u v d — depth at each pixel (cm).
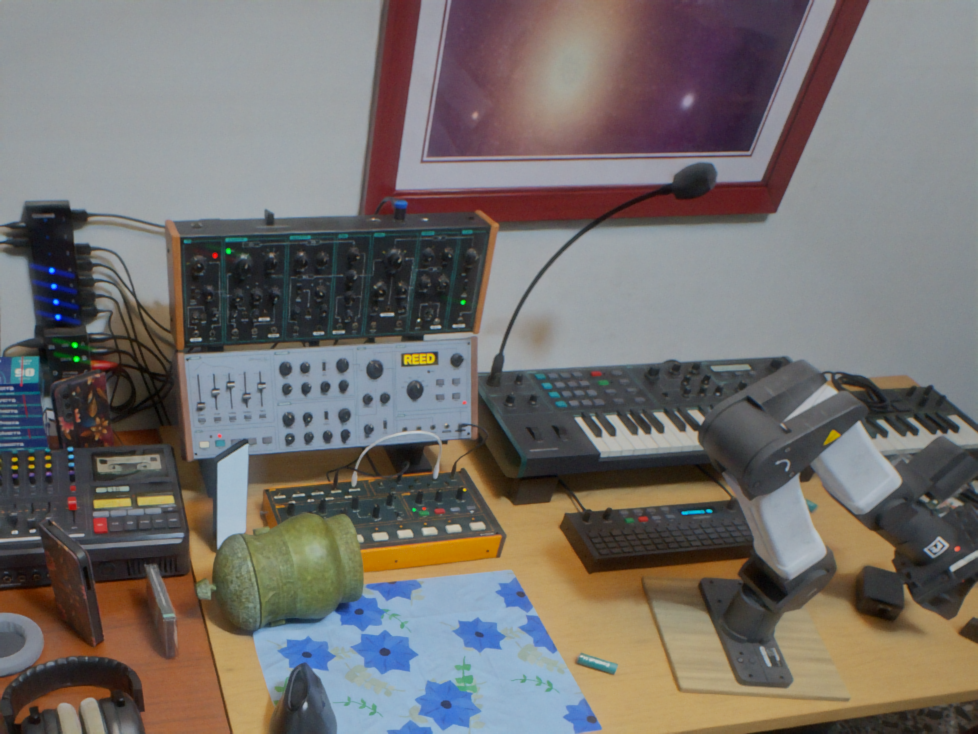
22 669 111.3
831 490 105.6
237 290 116.5
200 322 118.5
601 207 139.2
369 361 126.4
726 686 115.8
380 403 128.4
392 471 143.7
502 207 136.0
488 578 128.2
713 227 147.9
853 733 215.4
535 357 159.2
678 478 146.9
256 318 118.6
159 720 108.3
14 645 114.4
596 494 142.8
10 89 113.9
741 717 113.8
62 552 105.4
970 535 112.3
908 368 179.0
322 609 116.0
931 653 123.3
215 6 112.0
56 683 109.3
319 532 112.7
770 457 90.3
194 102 119.2
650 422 139.1
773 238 151.6
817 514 142.6
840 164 144.3
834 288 161.5
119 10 110.3
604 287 151.8
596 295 152.7
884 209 151.9
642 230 145.7
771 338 166.7
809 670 118.6
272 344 147.0
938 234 157.7
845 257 157.2
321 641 118.2
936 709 222.1
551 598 126.3
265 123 122.8
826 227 152.1
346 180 130.5
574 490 143.1
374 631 120.0
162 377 147.3
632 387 145.4
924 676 120.4
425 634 120.2
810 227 151.5
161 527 119.2
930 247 159.3
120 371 142.6
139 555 119.5
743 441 92.2
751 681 115.3
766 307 161.5
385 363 126.9
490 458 147.6
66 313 133.9
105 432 135.0
